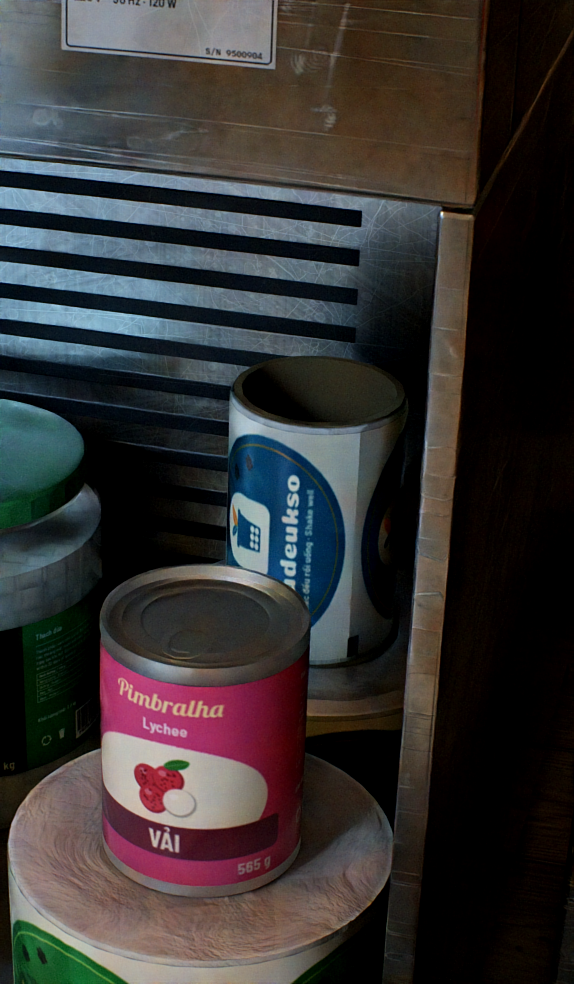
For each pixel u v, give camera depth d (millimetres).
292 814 886
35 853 900
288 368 1058
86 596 1103
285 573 1024
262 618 871
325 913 871
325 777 960
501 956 1250
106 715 866
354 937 873
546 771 1430
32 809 929
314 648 1041
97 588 1116
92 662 1127
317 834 925
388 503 1025
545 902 1299
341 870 899
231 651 844
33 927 878
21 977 910
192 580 895
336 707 1014
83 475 1093
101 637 861
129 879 889
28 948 890
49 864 894
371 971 900
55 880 884
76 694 1119
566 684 1532
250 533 1027
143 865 878
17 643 1074
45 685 1096
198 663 835
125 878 889
